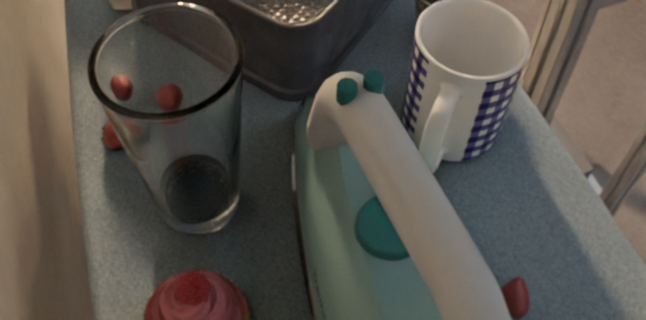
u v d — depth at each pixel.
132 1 0.583
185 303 0.319
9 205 0.523
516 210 0.426
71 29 0.585
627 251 0.392
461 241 0.263
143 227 0.427
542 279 0.384
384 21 0.580
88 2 0.613
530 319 0.364
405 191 0.287
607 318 0.358
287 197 0.444
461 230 0.270
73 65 0.550
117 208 0.439
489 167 0.455
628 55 1.703
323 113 0.363
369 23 0.564
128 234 0.423
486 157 0.462
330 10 0.465
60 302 0.597
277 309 0.380
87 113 0.507
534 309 0.368
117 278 0.397
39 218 0.615
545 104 0.770
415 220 0.276
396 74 0.531
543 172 0.448
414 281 0.317
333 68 0.528
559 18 0.697
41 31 0.890
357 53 0.551
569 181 0.441
